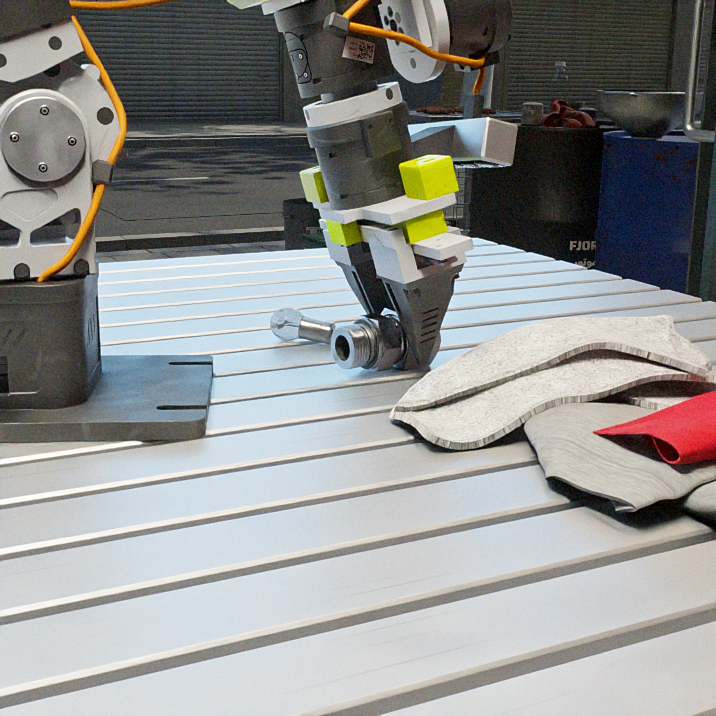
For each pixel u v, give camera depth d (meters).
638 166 2.933
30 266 0.551
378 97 0.623
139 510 0.464
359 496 0.494
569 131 3.385
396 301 0.653
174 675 0.341
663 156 2.873
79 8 0.608
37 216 0.547
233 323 0.796
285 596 0.392
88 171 0.553
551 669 0.347
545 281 0.967
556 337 0.594
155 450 0.536
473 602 0.390
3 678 0.337
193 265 1.020
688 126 1.062
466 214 4.733
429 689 0.340
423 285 0.619
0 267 0.544
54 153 0.540
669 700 0.331
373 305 0.702
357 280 0.706
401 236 0.605
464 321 0.813
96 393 0.590
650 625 0.378
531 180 3.455
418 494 0.486
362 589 0.398
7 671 0.341
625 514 0.468
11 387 0.558
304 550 0.429
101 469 0.510
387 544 0.445
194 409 0.574
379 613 0.388
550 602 0.390
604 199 3.095
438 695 0.342
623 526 0.456
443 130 0.670
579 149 3.400
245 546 0.432
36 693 0.336
